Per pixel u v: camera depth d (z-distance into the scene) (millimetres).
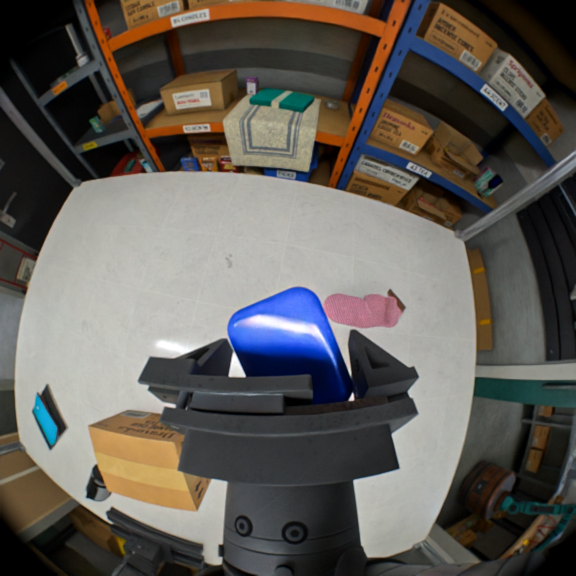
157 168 722
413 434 376
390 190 788
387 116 460
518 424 1138
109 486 151
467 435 1096
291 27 327
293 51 444
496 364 601
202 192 495
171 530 217
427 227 559
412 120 441
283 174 812
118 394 324
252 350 116
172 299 407
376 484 329
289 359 114
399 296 473
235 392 69
